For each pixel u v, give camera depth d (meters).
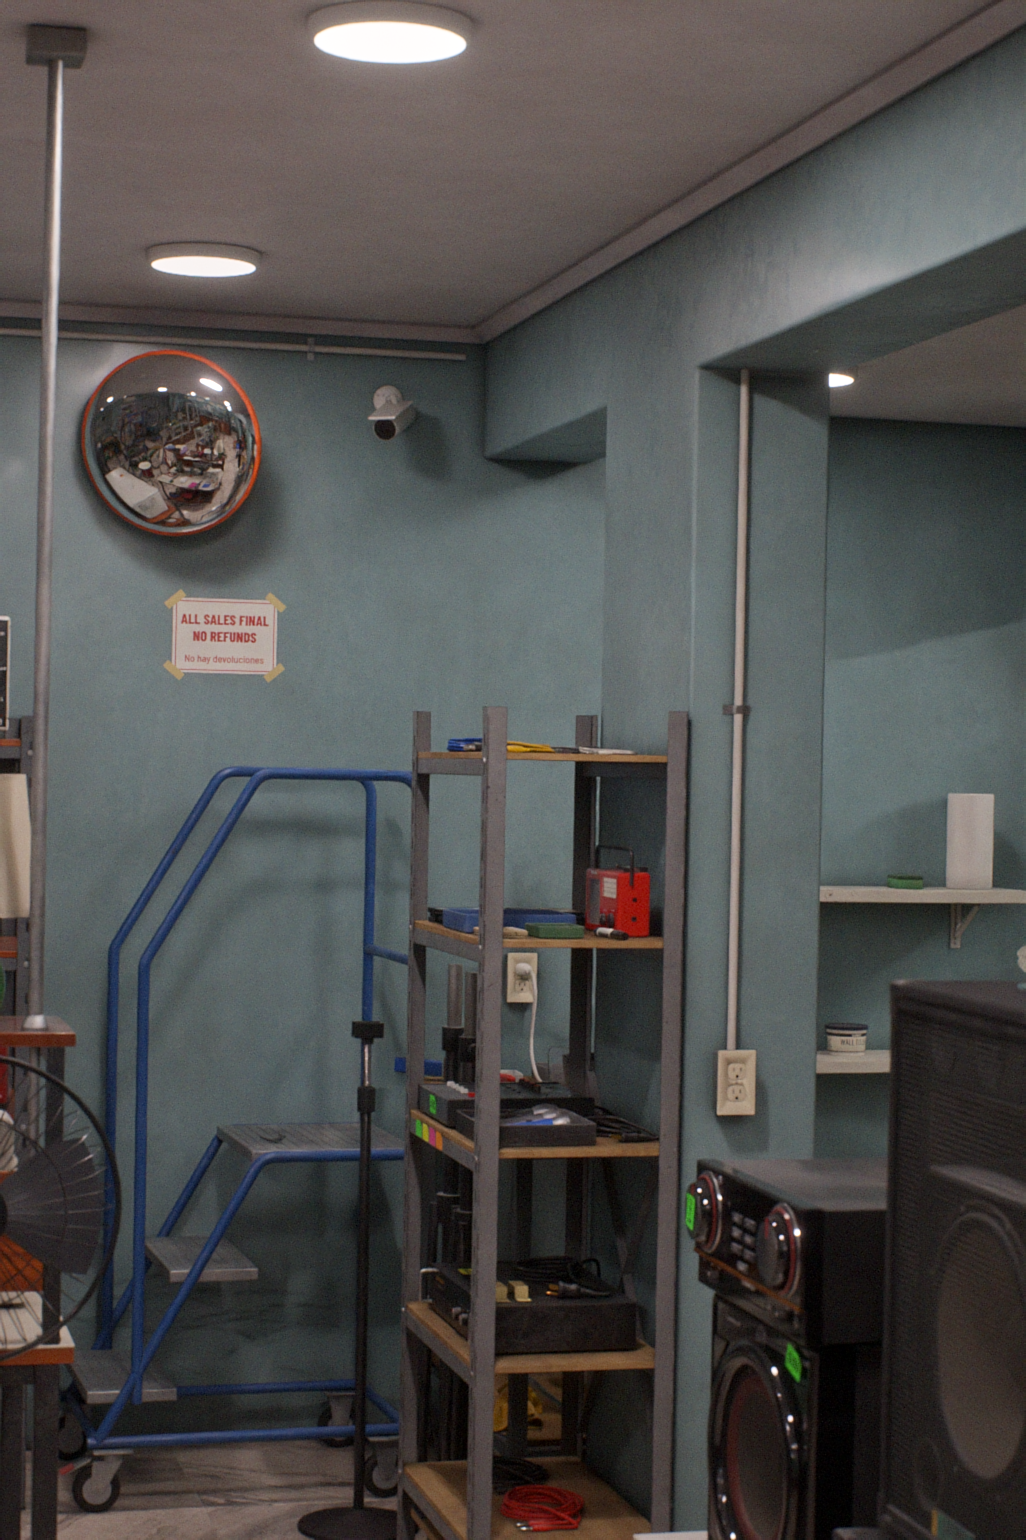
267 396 6.374
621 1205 5.299
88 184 4.932
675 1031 4.931
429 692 6.474
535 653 6.537
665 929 4.925
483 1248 4.847
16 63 4.072
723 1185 3.566
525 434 6.125
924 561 6.781
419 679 6.468
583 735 5.516
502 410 6.328
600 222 5.192
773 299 4.564
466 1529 4.878
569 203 5.021
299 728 6.398
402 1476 5.401
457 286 5.923
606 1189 5.400
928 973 6.792
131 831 6.304
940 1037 2.906
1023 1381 2.680
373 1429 5.913
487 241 5.404
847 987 6.739
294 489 6.391
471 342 6.484
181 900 5.786
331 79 4.137
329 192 4.966
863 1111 6.752
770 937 4.995
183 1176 6.339
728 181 4.734
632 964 5.262
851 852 6.739
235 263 5.536
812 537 5.010
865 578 6.742
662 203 5.004
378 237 5.385
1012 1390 2.879
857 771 6.741
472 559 6.497
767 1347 3.462
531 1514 5.032
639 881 5.012
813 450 5.009
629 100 4.231
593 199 4.981
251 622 6.367
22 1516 5.709
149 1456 6.229
